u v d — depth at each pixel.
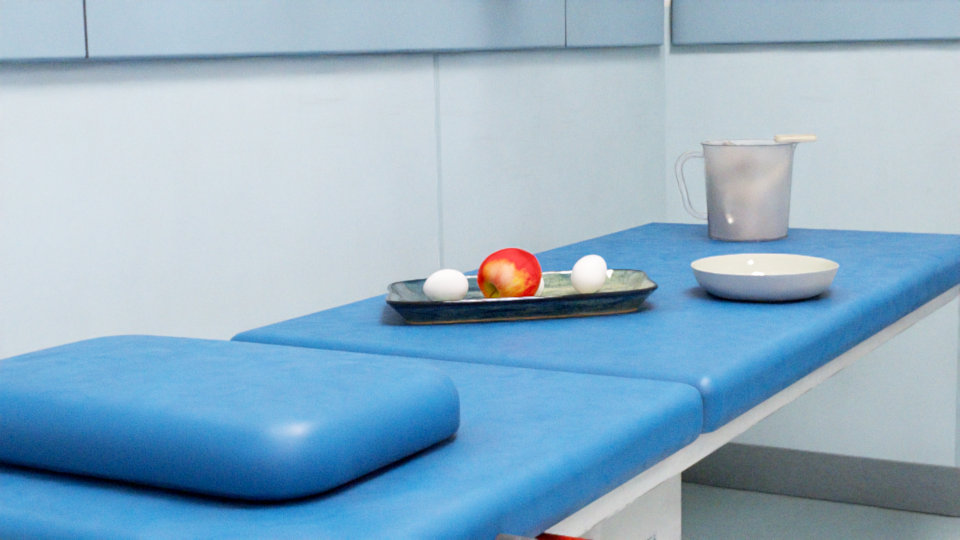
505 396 1.483
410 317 1.877
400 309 1.869
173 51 1.888
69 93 1.772
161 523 1.106
